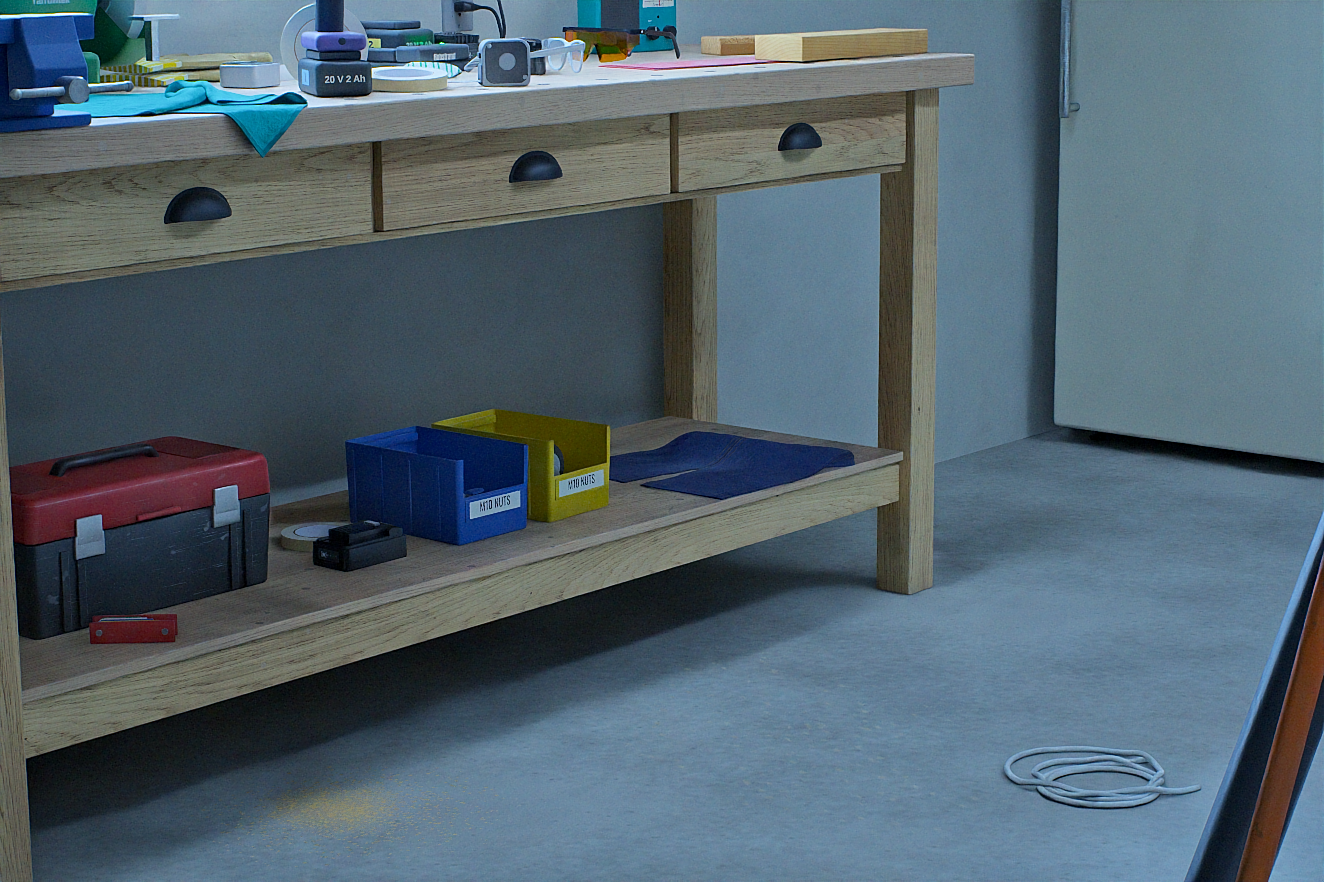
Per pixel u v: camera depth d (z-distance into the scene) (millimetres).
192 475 3423
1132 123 5421
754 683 3927
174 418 3911
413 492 3789
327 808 3388
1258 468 5408
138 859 3208
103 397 3805
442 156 3472
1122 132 5440
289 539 3731
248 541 3505
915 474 4394
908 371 4355
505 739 3669
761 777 3500
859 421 5255
